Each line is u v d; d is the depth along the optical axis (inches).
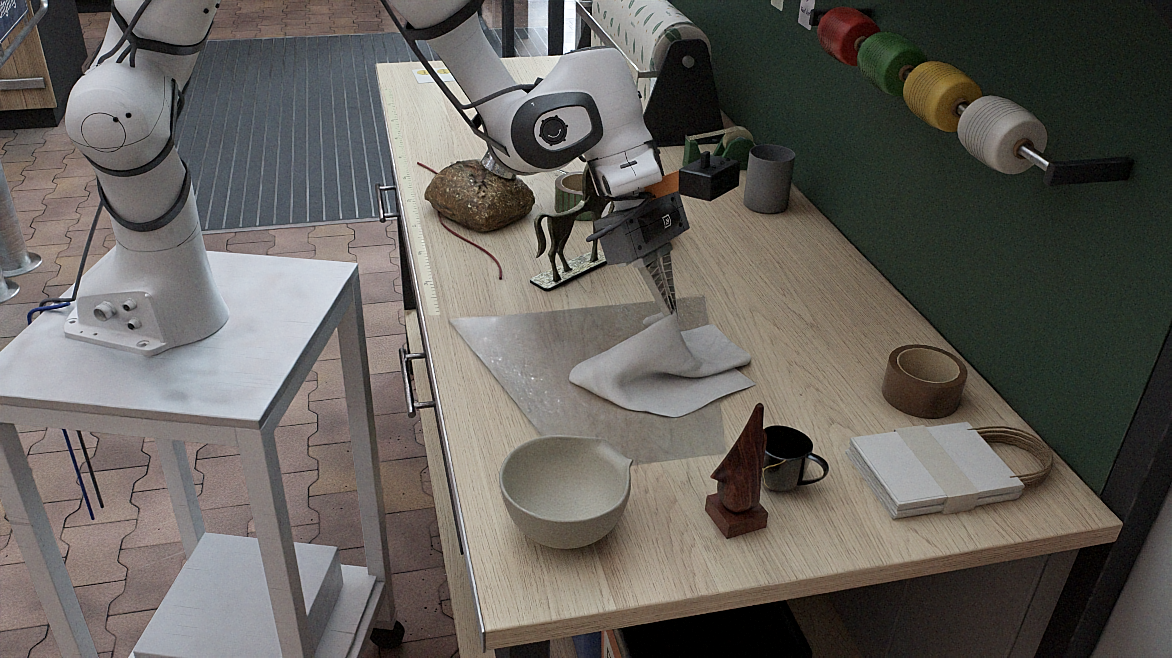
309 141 169.47
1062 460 47.47
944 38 53.43
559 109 45.90
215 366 52.37
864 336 56.29
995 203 50.64
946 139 54.26
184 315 53.50
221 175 156.72
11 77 164.67
